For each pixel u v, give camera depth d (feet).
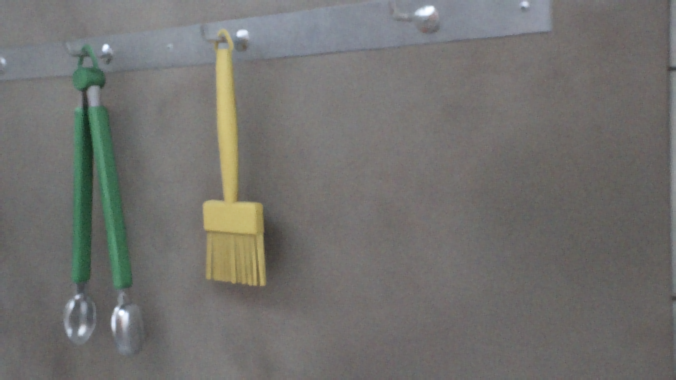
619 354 2.014
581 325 2.061
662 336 1.951
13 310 3.589
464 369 2.269
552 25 2.039
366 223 2.422
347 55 2.412
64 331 3.136
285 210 2.609
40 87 3.338
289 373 2.658
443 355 2.305
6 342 3.641
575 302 2.065
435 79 2.243
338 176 2.470
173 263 2.951
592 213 2.019
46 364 3.474
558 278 2.085
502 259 2.170
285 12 2.539
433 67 2.244
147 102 2.961
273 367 2.698
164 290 2.992
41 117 3.352
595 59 1.984
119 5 3.004
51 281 3.407
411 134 2.303
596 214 2.014
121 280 2.958
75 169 3.043
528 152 2.102
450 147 2.233
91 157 3.065
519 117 2.108
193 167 2.847
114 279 2.961
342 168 2.458
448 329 2.287
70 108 3.234
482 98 2.164
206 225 2.671
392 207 2.362
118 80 3.046
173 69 2.864
